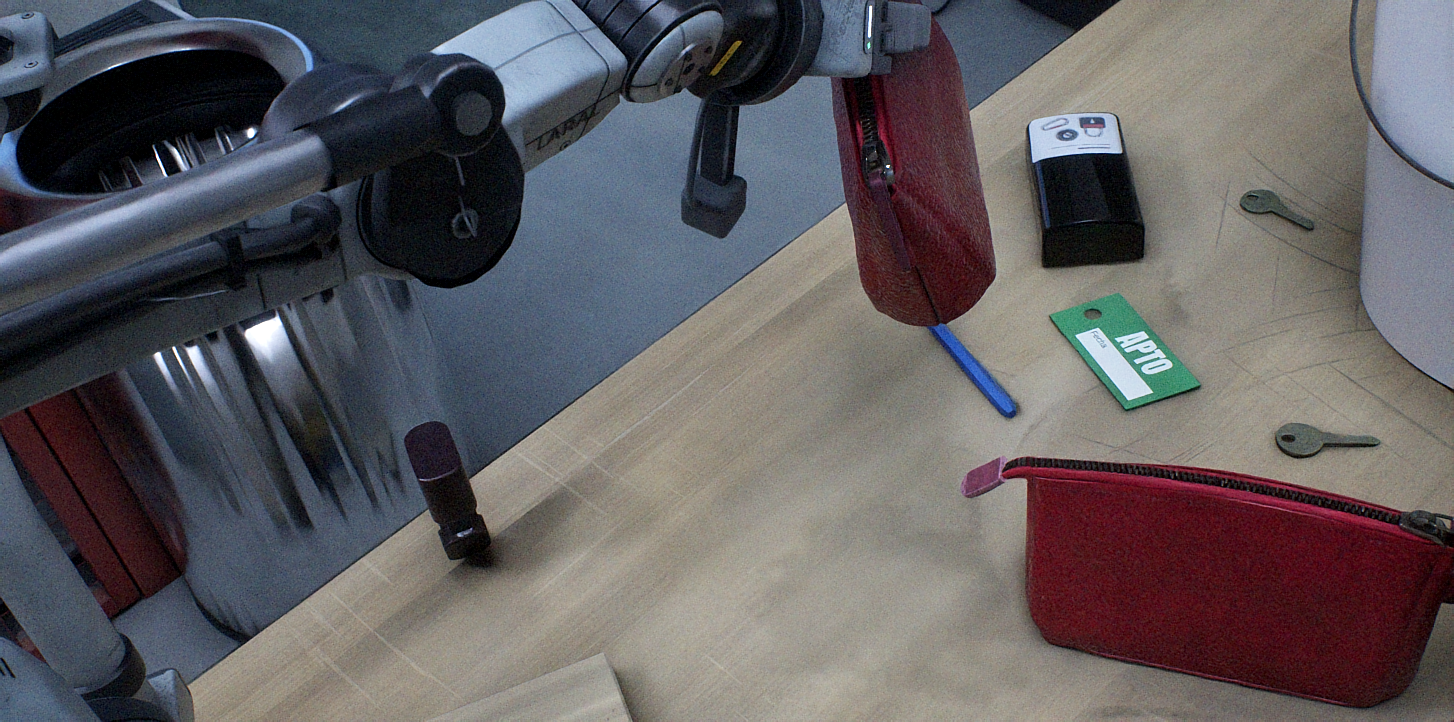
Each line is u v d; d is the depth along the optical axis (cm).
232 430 173.0
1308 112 104.2
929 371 90.7
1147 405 86.3
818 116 274.1
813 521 83.3
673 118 280.3
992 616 77.0
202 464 176.4
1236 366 87.6
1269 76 107.9
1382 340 87.5
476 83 39.0
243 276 39.9
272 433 174.6
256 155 36.0
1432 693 70.8
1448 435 81.8
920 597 78.5
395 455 186.7
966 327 93.1
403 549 86.2
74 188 187.5
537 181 271.4
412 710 77.9
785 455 87.3
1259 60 109.5
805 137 269.8
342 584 84.9
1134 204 94.7
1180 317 91.2
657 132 277.7
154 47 179.7
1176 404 86.0
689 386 92.7
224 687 80.8
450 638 80.9
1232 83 107.9
